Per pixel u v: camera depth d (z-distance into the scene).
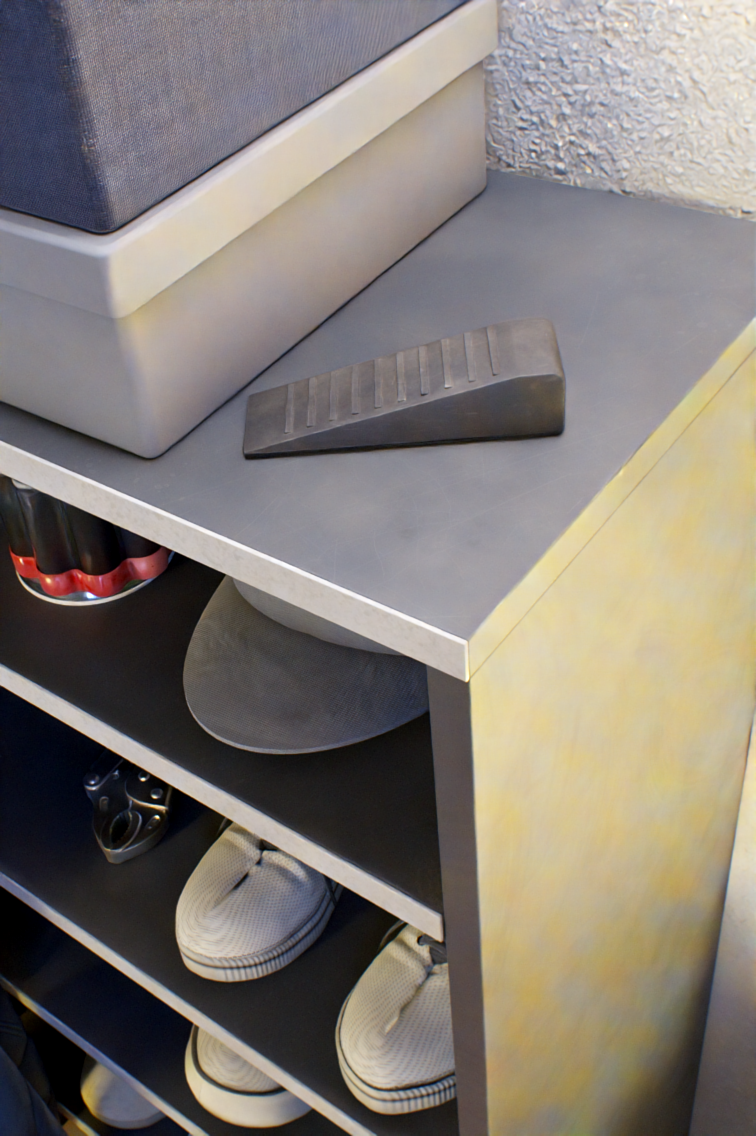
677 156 0.640
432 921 0.564
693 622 0.636
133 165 0.482
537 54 0.658
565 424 0.523
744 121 0.609
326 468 0.525
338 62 0.551
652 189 0.659
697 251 0.605
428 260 0.635
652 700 0.626
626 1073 0.853
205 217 0.511
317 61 0.541
